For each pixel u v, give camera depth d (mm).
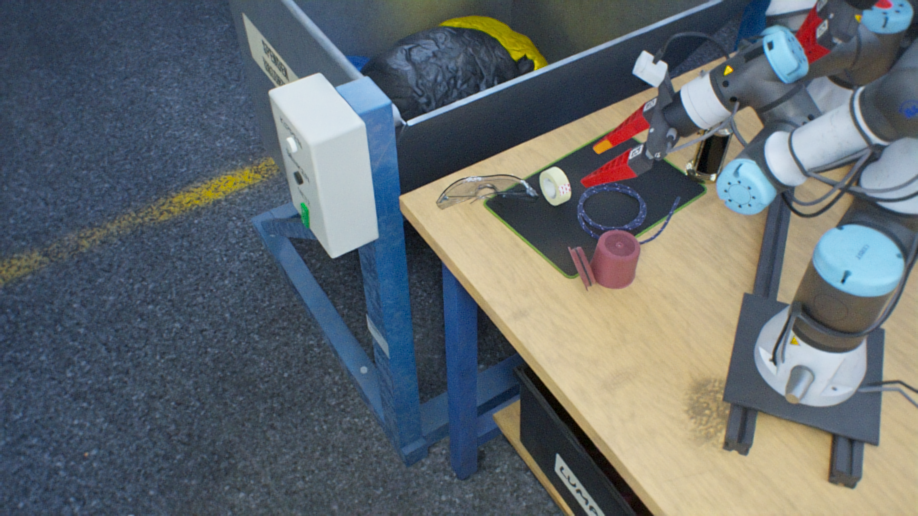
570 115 1846
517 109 1547
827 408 1009
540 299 1175
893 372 1087
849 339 944
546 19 2302
